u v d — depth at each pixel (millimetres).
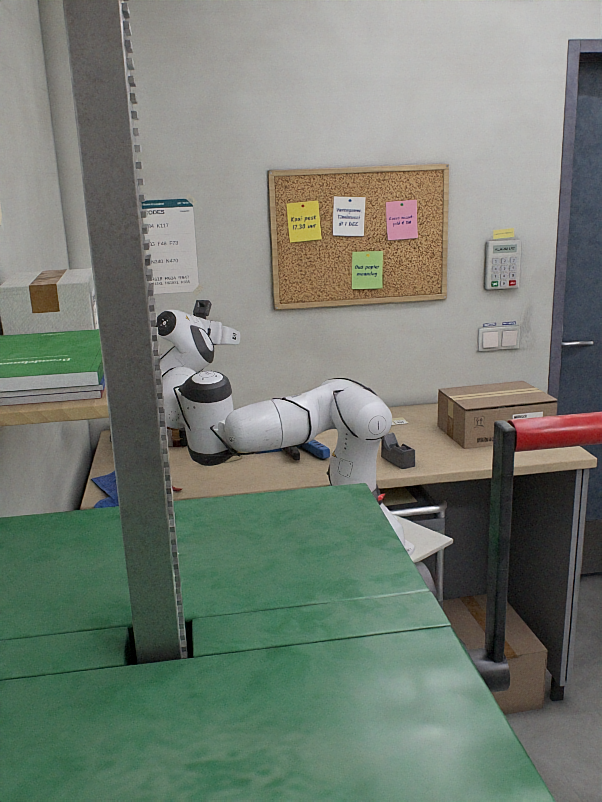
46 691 645
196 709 618
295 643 699
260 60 2371
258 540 890
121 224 581
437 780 539
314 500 989
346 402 1710
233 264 2537
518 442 692
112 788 542
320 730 591
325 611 746
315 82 2414
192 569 832
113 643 708
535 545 2605
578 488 2298
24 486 1589
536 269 2704
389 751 567
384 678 647
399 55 2429
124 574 826
